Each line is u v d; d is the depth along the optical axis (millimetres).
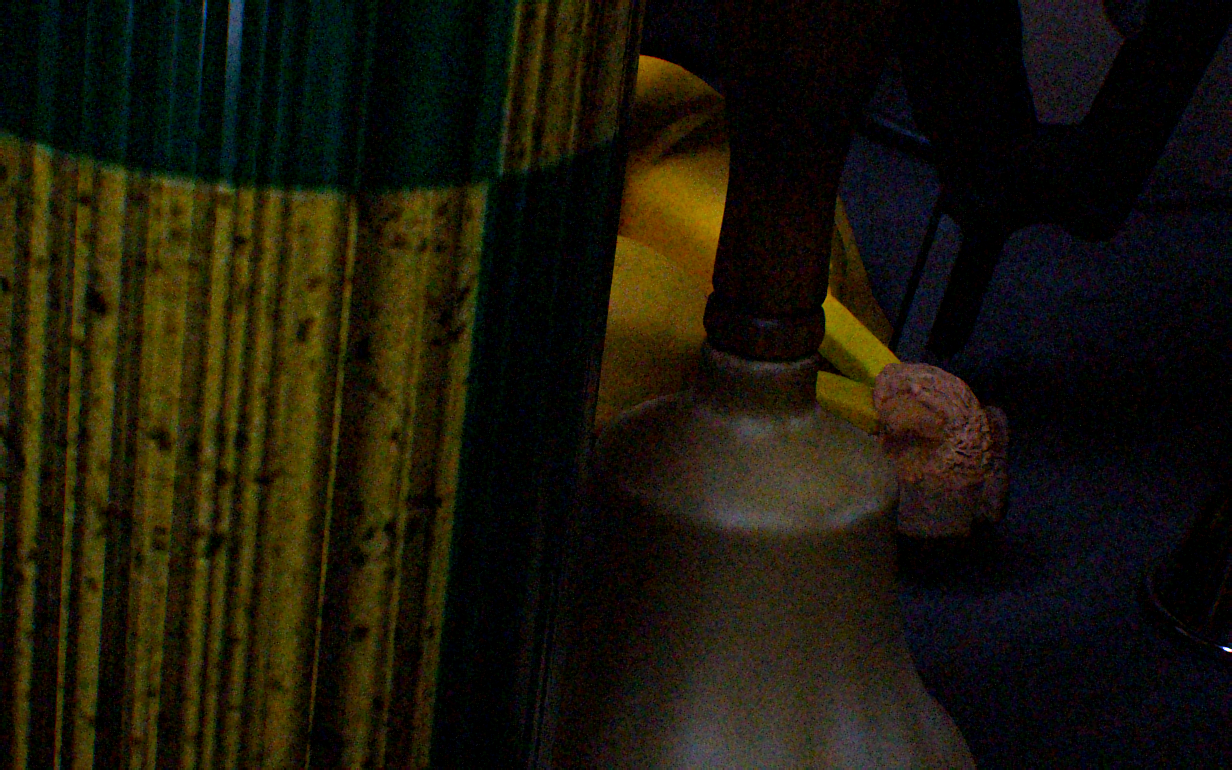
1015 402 599
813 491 416
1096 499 559
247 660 317
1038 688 487
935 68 498
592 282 328
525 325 317
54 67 296
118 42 292
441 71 297
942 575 522
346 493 312
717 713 417
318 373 305
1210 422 600
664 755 418
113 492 310
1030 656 497
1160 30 487
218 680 318
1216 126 751
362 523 314
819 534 414
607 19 312
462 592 326
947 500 504
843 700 423
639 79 577
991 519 506
